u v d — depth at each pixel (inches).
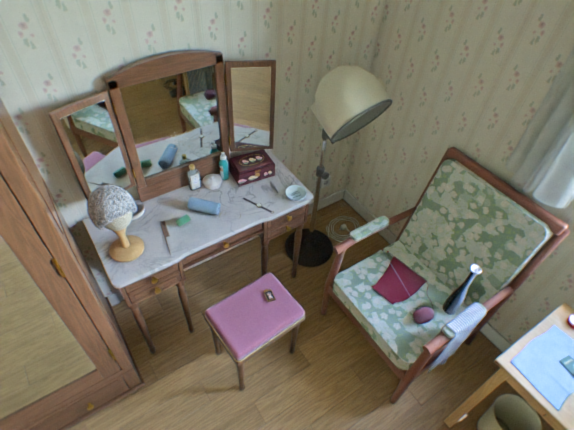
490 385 67.45
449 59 77.29
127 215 63.09
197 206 77.00
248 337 73.84
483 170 74.62
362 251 112.11
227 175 84.56
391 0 83.23
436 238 84.59
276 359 90.22
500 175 77.65
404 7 81.27
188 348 90.79
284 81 82.64
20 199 41.79
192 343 91.61
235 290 101.47
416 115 89.13
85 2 54.56
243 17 68.63
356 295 82.45
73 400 71.05
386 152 101.72
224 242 77.18
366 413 83.71
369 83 69.37
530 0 62.28
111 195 61.15
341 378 88.21
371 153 106.71
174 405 82.68
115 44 59.96
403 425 82.60
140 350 89.90
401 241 92.38
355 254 111.27
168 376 86.46
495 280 76.26
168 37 63.66
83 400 72.35
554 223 67.01
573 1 57.90
